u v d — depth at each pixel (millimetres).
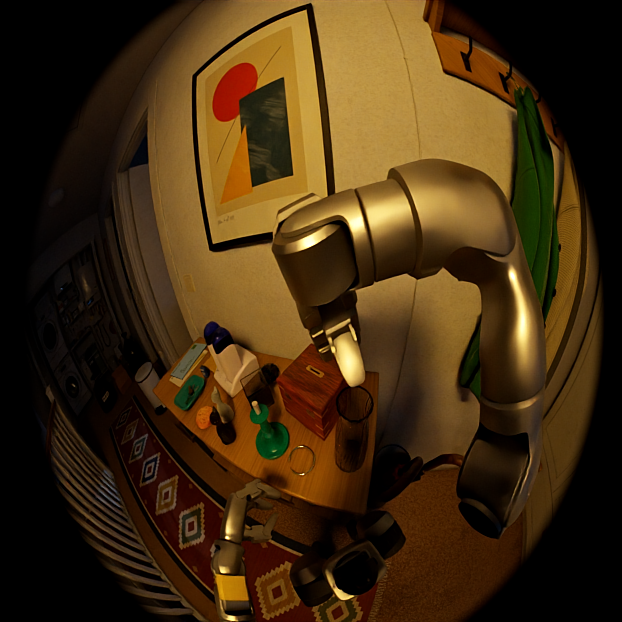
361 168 350
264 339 718
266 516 770
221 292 687
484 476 63
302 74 252
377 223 88
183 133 397
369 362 595
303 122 322
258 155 391
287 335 664
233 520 183
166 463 938
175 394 572
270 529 214
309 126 324
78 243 845
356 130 308
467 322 407
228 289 664
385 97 242
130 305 1596
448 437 645
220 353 513
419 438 706
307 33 173
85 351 1359
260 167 407
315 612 278
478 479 67
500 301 75
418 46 120
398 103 239
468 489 72
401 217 84
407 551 478
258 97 304
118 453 806
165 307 1332
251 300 647
